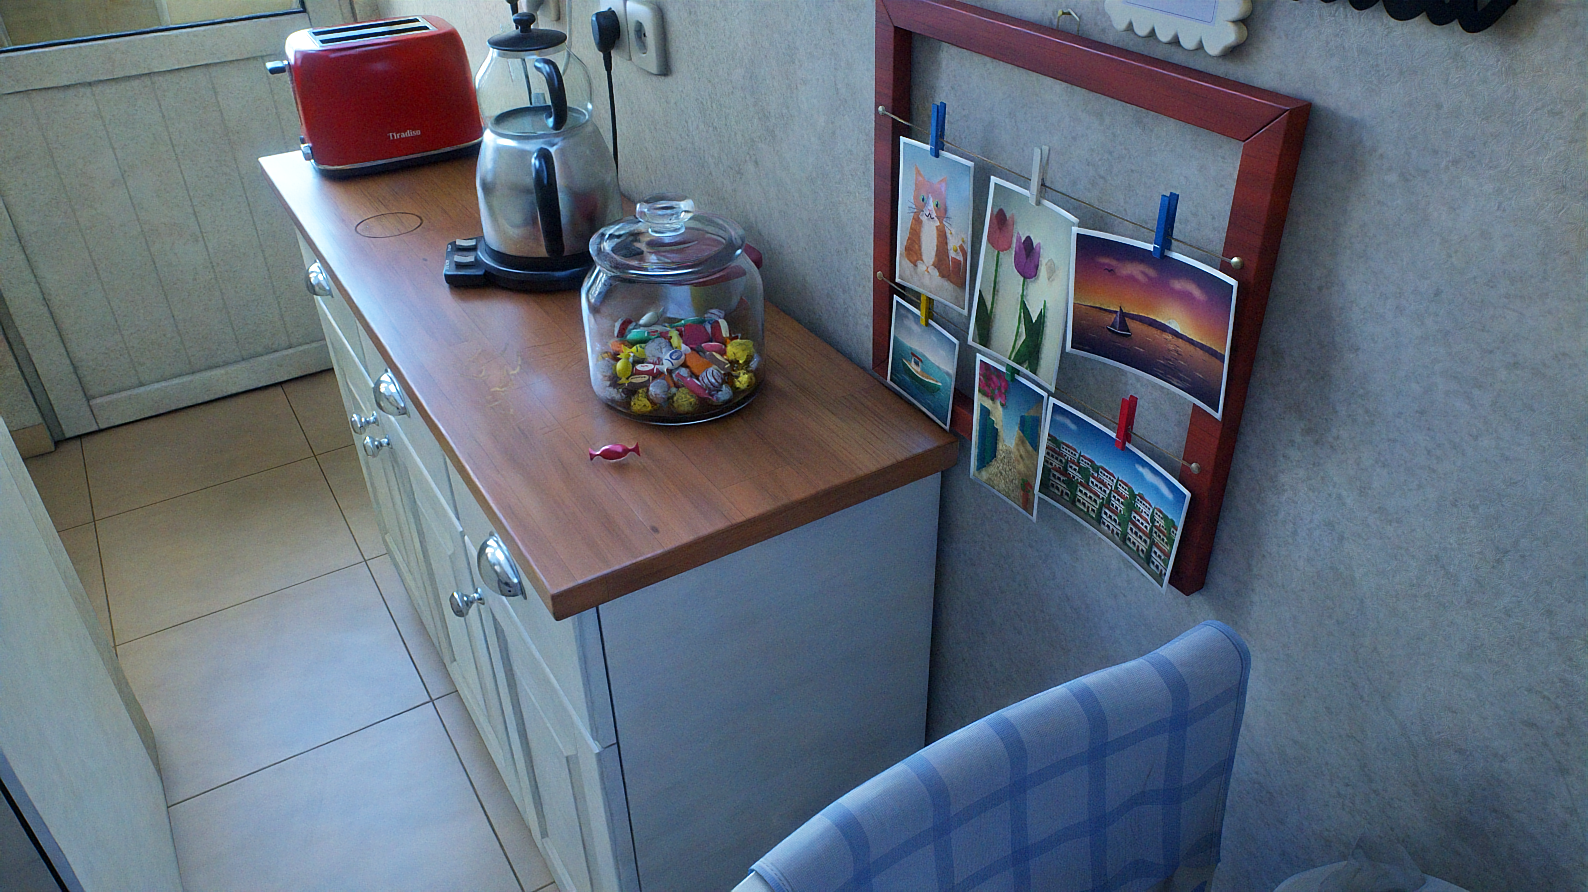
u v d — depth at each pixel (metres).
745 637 1.081
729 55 1.264
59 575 1.587
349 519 2.434
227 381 2.842
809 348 1.236
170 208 2.615
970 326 0.973
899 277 1.053
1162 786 0.757
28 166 2.432
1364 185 0.662
